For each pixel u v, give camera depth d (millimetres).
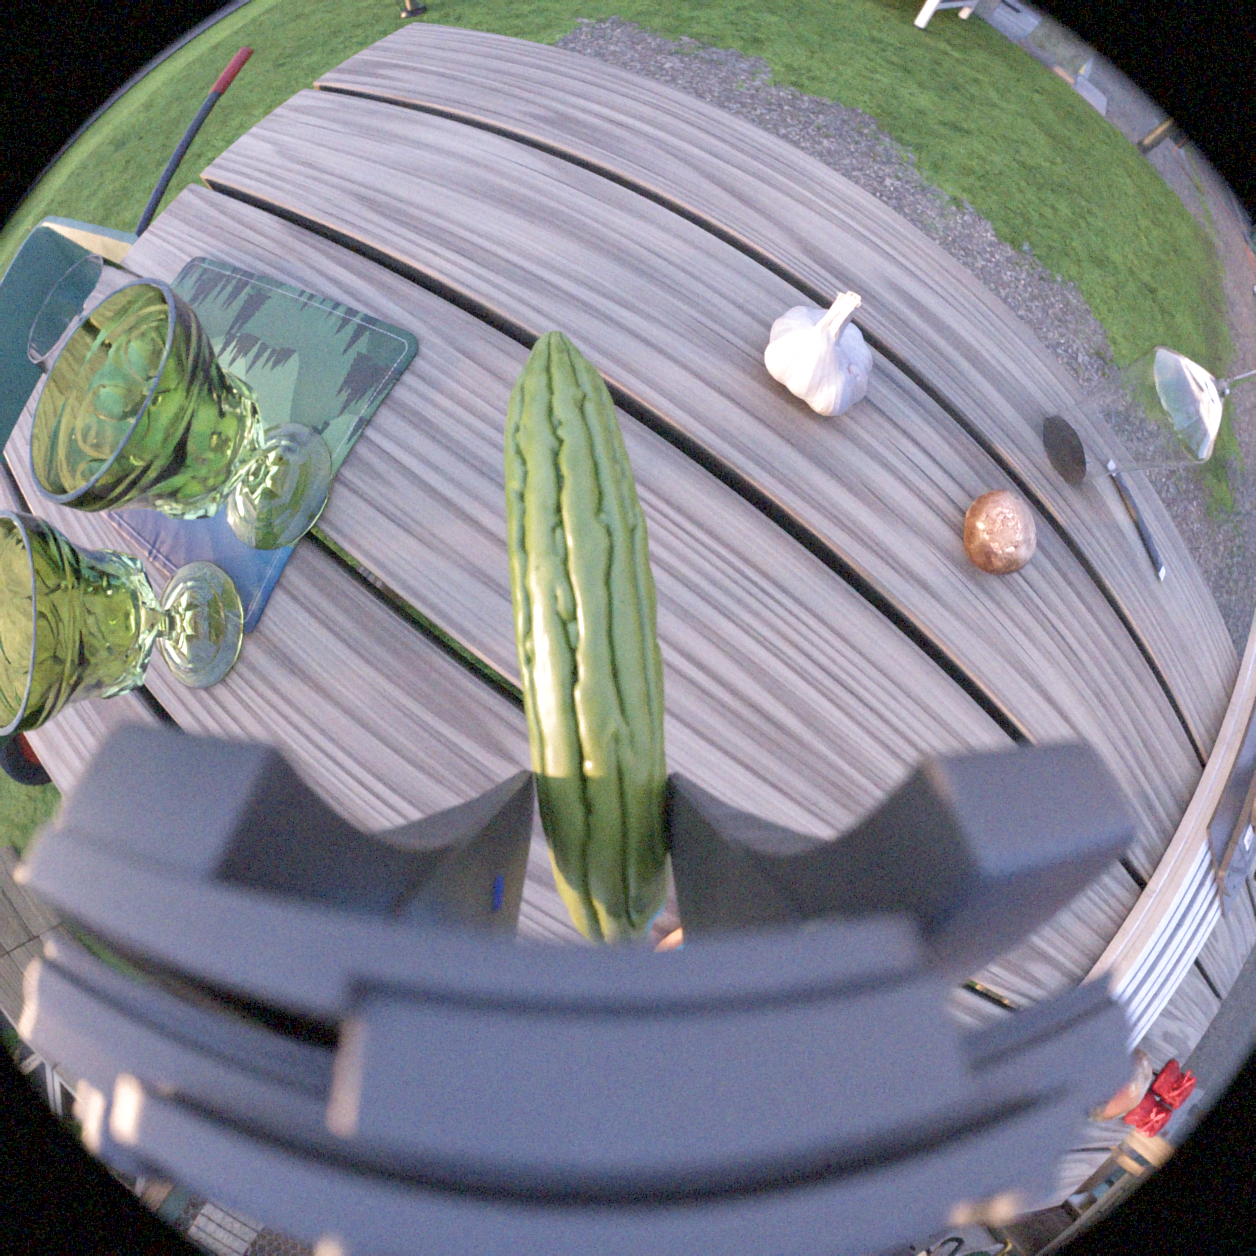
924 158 1122
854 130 1101
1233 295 1384
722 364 272
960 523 283
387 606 260
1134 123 1419
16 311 376
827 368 236
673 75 1055
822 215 281
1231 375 1296
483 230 262
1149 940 257
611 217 269
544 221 265
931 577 280
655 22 1059
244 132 933
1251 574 1249
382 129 256
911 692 278
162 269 240
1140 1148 613
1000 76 1224
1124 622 306
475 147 262
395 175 257
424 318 259
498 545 261
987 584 284
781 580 272
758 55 1085
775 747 271
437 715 257
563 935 260
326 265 253
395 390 257
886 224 285
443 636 988
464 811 91
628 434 267
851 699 275
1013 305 1125
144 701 242
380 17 971
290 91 946
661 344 269
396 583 256
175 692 243
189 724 244
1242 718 288
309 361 250
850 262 281
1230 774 264
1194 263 1323
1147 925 270
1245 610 1235
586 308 266
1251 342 1376
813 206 280
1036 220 1161
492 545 261
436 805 256
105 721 236
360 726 254
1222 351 1296
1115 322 1180
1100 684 293
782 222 278
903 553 279
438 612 258
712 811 97
